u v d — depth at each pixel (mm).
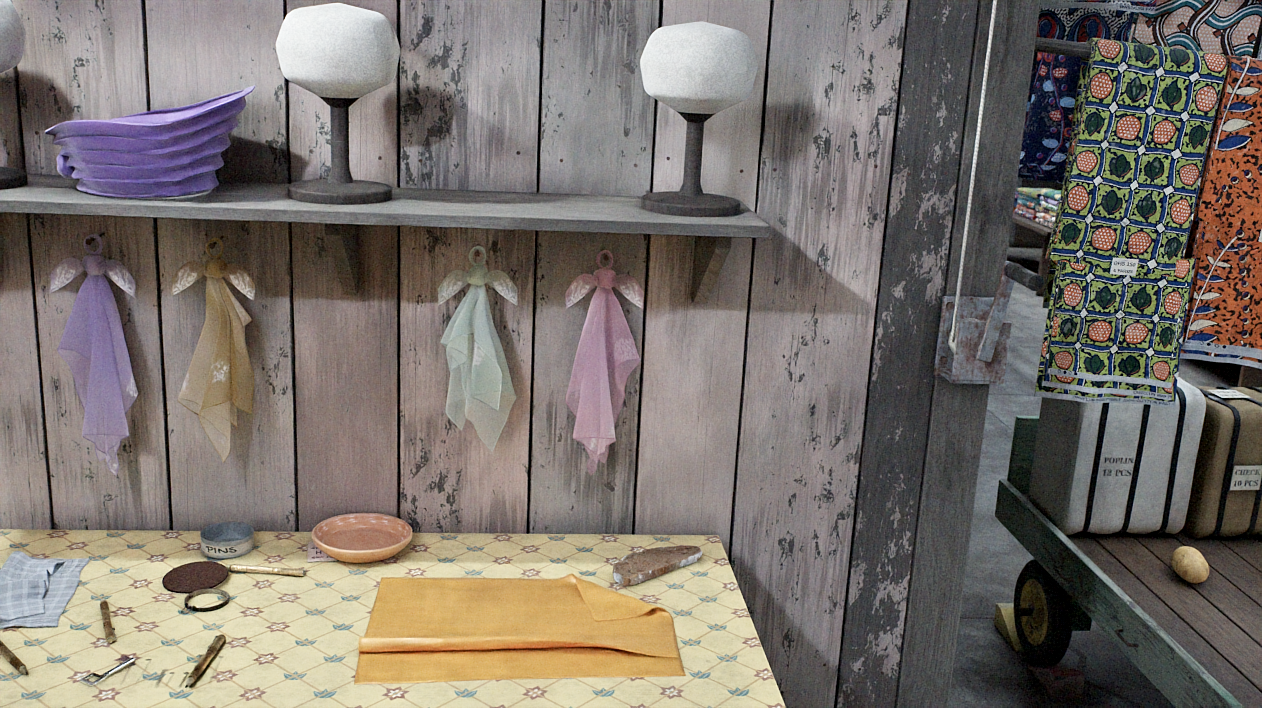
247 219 1712
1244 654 2595
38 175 1896
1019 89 2013
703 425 2122
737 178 2012
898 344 2114
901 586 2239
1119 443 3071
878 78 1988
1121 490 3110
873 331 2117
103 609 1769
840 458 2160
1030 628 3351
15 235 1934
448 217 1736
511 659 1711
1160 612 2766
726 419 2122
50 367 1994
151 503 2070
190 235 1959
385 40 1743
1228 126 2178
